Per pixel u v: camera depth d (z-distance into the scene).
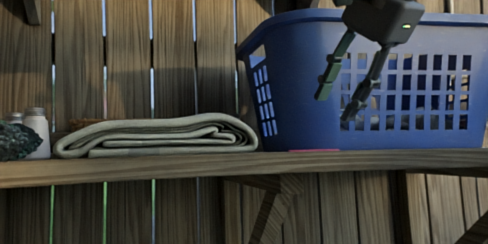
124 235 1.071
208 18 1.181
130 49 1.114
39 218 1.024
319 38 0.776
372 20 0.594
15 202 1.014
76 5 1.088
